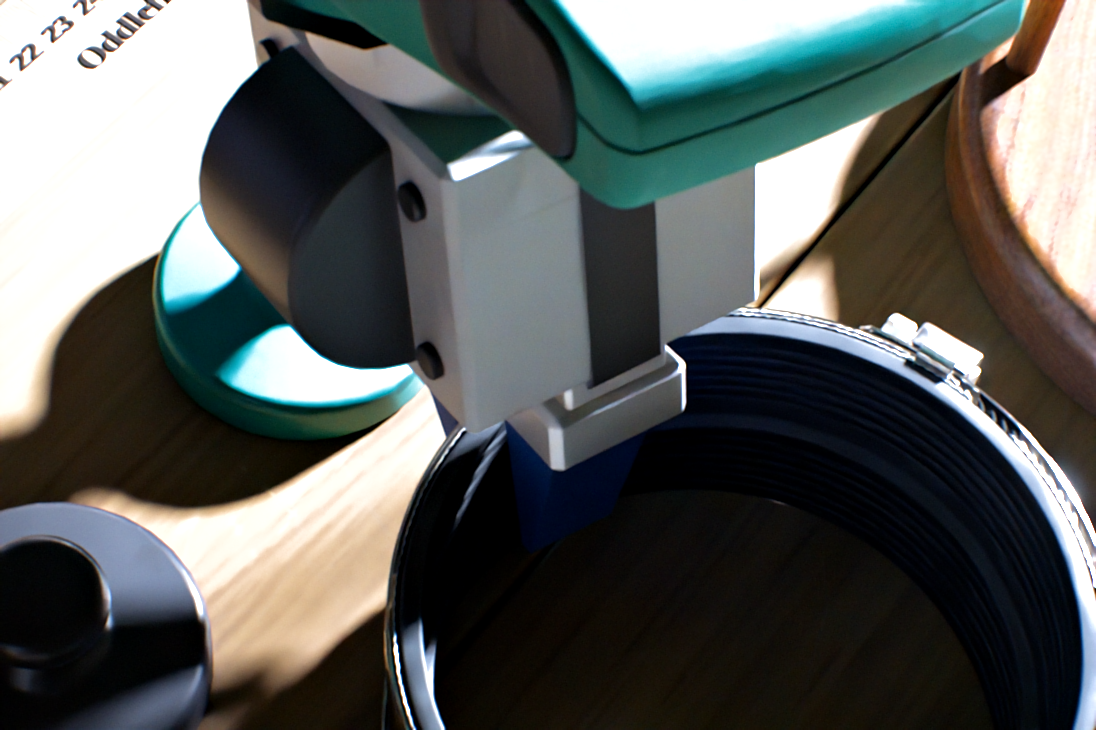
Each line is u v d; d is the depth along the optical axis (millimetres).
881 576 473
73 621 416
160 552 447
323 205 352
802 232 514
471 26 299
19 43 515
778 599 468
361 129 356
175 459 473
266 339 471
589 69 277
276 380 468
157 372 483
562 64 282
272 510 469
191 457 473
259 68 371
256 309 474
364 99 355
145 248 498
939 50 295
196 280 478
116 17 521
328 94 362
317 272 359
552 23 280
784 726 454
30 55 514
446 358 369
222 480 471
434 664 455
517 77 293
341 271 361
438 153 343
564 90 283
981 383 499
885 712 458
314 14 339
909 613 469
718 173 287
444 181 341
